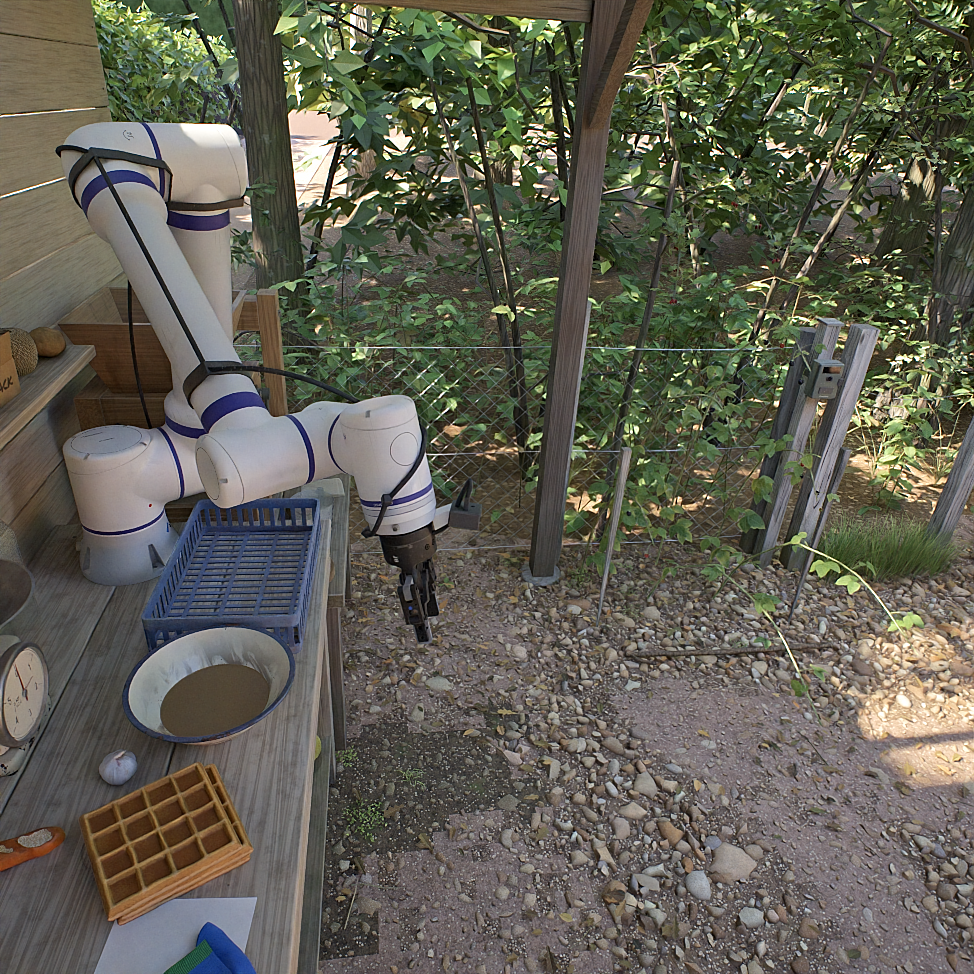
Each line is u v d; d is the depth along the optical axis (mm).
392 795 2052
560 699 2417
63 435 1699
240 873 946
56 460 1659
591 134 2193
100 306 1675
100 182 1031
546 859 1912
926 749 2318
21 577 1050
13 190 1487
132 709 1079
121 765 1039
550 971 1652
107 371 1590
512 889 1832
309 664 1293
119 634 1332
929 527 3260
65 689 1208
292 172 4334
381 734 2242
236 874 944
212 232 1223
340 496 2335
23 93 1537
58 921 880
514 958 1672
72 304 1766
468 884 1835
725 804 2091
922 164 6040
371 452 897
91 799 1029
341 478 2441
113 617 1373
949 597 3082
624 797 2111
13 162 1489
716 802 2101
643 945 1742
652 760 2230
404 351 3235
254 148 4154
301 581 1506
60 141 1716
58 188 1700
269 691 1188
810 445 4032
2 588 1055
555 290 2751
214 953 843
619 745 2257
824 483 2974
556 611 2842
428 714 2333
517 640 2673
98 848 921
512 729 2295
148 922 884
